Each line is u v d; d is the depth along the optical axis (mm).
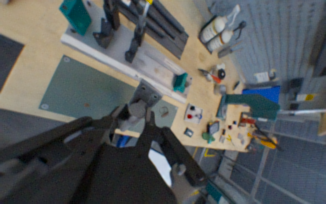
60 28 171
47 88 172
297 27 300
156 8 265
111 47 218
